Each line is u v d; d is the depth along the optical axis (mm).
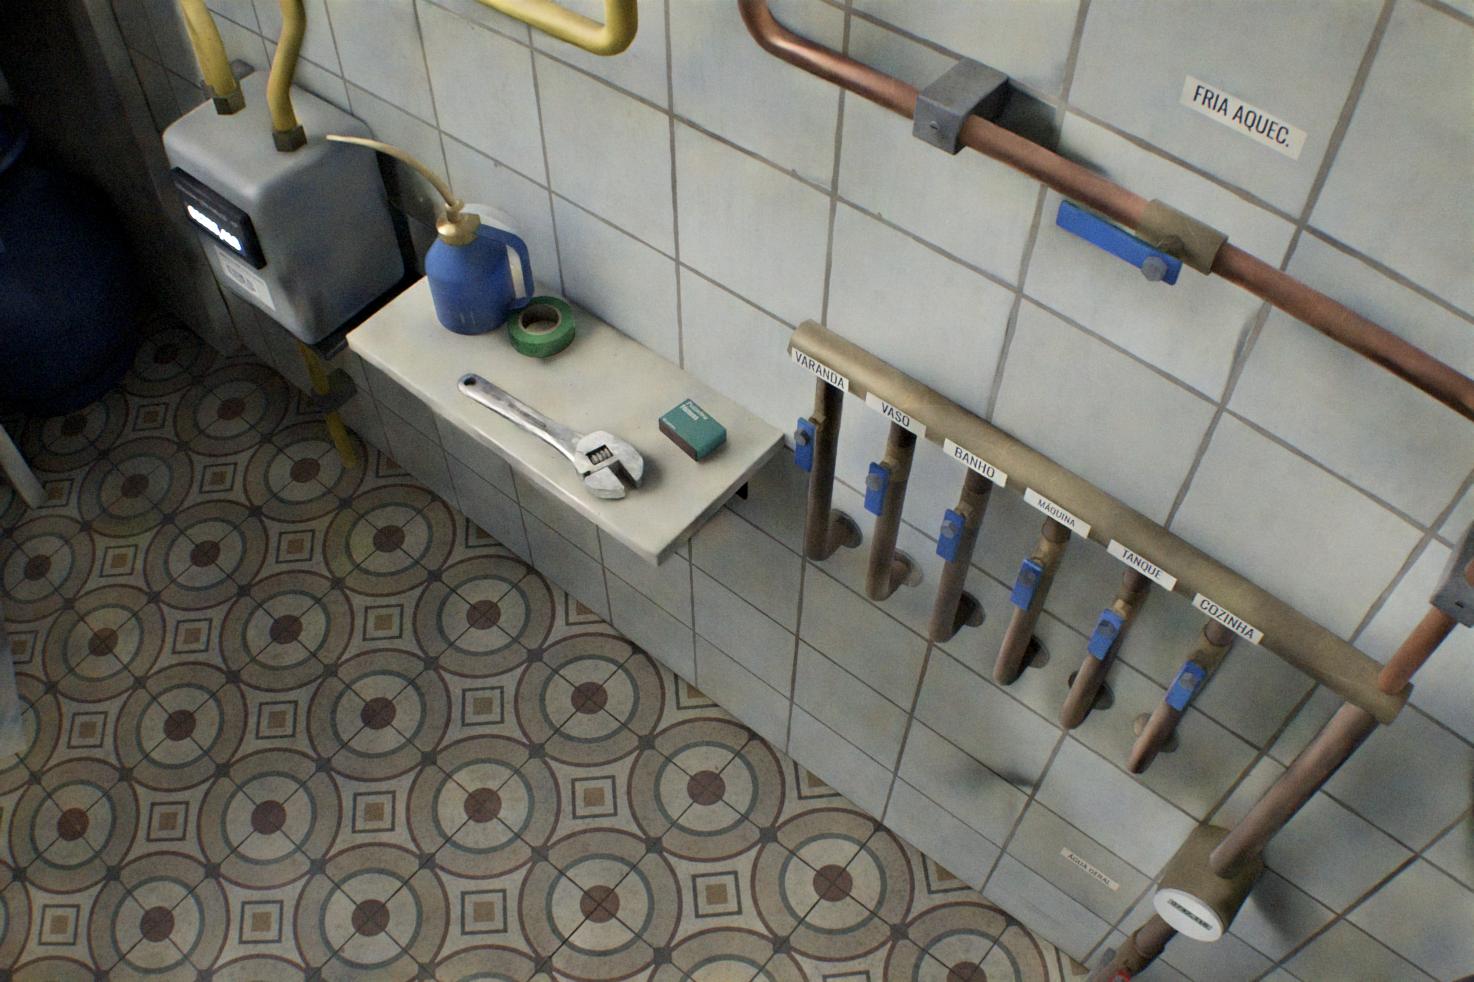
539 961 1429
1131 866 1189
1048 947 1437
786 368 1029
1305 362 676
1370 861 925
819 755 1518
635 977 1420
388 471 1852
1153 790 1074
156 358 1994
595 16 886
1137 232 631
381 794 1551
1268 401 714
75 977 1393
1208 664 816
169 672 1649
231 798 1543
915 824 1466
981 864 1418
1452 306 586
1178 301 713
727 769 1576
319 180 1169
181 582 1735
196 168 1176
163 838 1507
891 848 1514
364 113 1213
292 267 1205
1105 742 1076
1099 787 1133
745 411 1105
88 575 1741
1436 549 692
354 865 1495
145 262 1971
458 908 1466
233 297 1883
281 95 1113
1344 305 633
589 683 1647
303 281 1227
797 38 712
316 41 1180
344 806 1541
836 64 700
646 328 1132
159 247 1861
